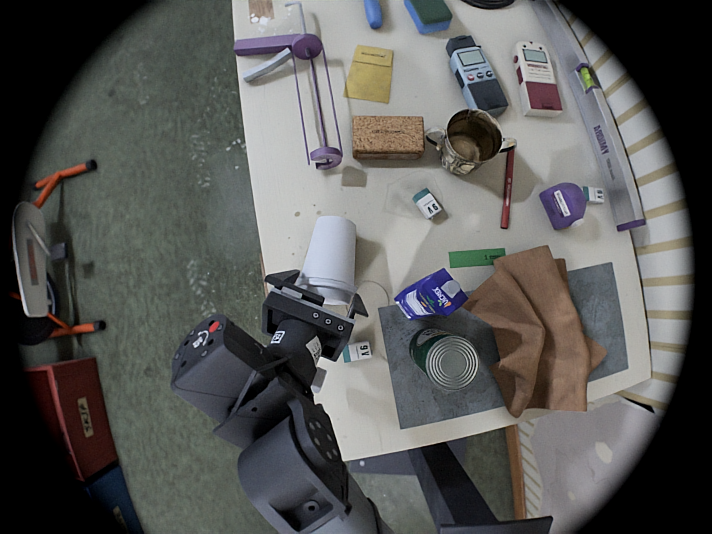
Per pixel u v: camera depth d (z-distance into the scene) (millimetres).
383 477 1238
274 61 500
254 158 514
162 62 1380
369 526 200
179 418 1254
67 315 1285
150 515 1215
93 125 1356
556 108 496
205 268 1303
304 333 307
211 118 1355
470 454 1246
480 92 496
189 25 1398
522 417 483
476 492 668
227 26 1395
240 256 1307
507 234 506
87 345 1275
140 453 1240
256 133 518
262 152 515
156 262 1304
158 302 1291
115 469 1187
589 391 486
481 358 489
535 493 1050
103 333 1280
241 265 1304
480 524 475
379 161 514
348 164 514
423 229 506
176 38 1392
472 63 499
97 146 1347
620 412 613
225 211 1321
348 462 1243
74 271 1300
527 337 432
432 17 503
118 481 1179
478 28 536
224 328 229
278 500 189
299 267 501
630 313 496
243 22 536
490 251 502
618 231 507
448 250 503
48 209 1324
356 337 493
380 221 507
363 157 503
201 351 223
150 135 1349
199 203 1324
